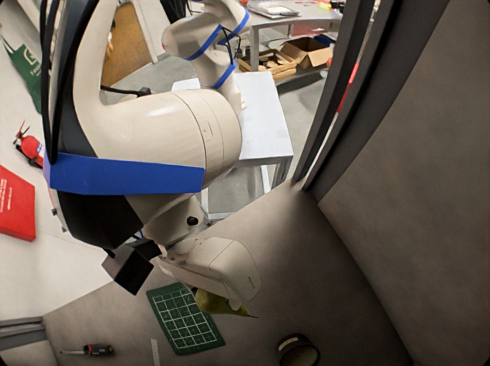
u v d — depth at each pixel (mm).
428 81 100
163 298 369
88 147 76
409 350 242
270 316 354
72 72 60
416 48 95
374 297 346
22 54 443
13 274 275
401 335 270
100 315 332
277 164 712
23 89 558
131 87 2064
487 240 79
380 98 173
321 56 1492
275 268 401
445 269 141
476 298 88
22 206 424
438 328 152
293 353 269
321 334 324
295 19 953
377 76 158
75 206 72
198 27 350
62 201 70
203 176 146
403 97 138
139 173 99
